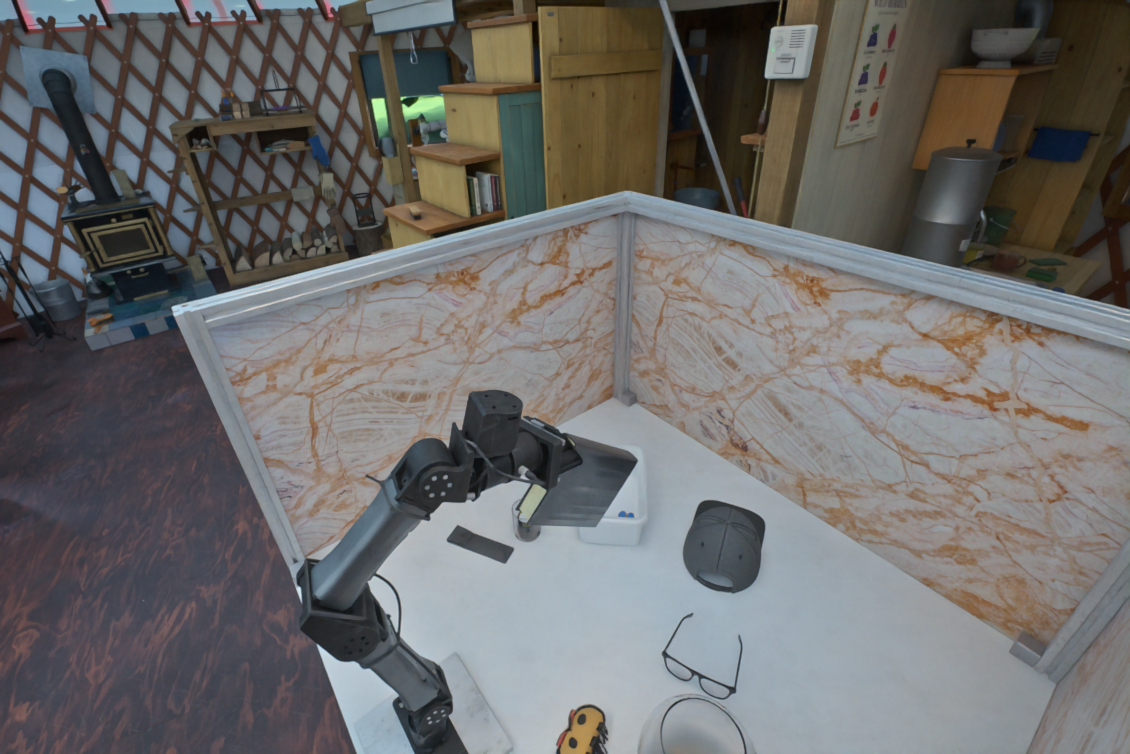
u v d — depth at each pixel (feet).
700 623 3.568
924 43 5.831
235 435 3.344
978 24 6.532
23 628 6.772
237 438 3.360
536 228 4.222
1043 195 8.257
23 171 14.657
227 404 3.267
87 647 6.517
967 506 3.318
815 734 2.961
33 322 13.709
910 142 6.618
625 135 9.614
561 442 2.352
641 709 3.120
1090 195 9.219
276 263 17.558
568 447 2.553
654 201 4.470
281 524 3.833
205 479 9.096
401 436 4.320
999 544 3.238
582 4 13.056
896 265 3.069
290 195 18.163
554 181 9.030
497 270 4.268
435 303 4.030
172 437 10.179
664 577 3.892
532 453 2.347
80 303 16.394
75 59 14.493
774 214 5.266
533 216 4.227
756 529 4.205
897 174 6.748
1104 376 2.577
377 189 19.434
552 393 5.265
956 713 3.016
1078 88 7.529
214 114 16.749
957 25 6.174
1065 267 7.826
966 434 3.182
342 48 17.059
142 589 7.217
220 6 15.545
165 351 13.312
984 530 3.282
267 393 3.496
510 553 4.128
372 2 13.093
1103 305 2.486
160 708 5.855
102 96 15.275
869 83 5.378
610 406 5.768
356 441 4.072
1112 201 9.312
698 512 4.393
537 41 8.920
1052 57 7.333
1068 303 2.519
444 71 17.293
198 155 17.089
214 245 16.303
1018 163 8.371
